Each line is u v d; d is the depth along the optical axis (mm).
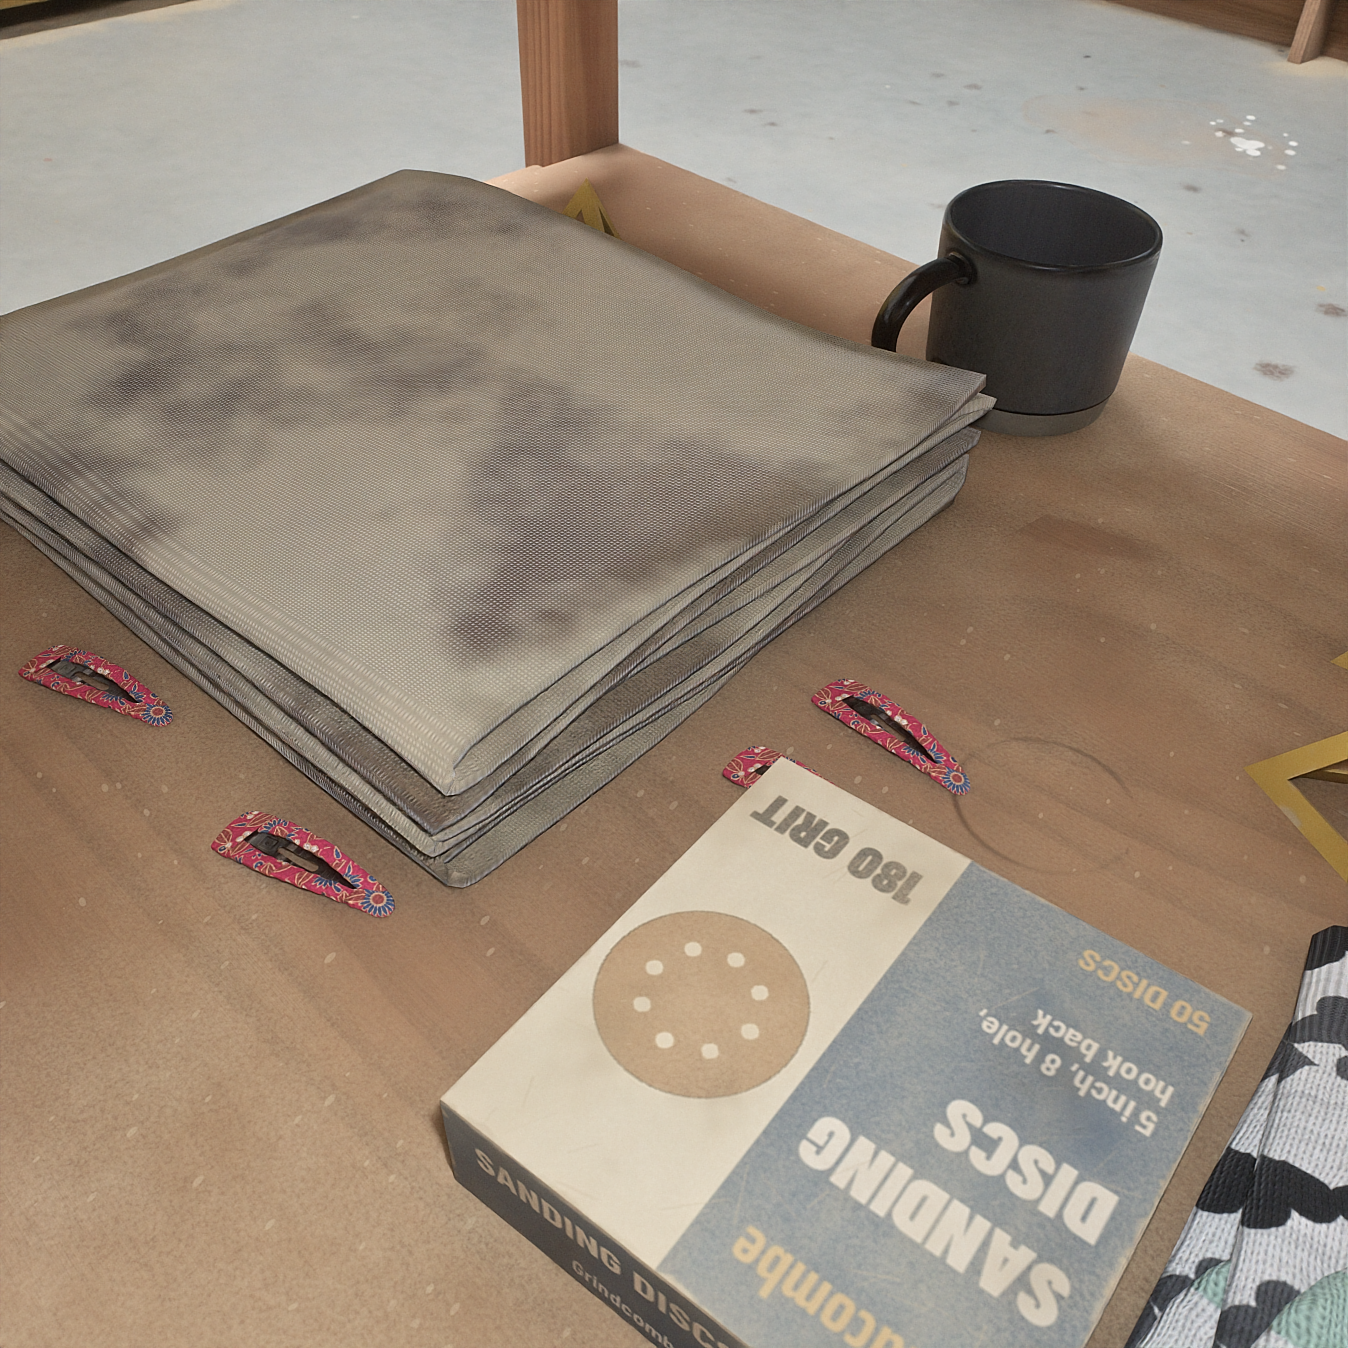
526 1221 293
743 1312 252
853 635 461
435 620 375
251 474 438
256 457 446
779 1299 254
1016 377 540
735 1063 292
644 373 489
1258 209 1309
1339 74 1632
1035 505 524
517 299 532
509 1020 342
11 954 354
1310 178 1373
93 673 433
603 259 559
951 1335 249
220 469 439
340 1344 281
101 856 380
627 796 402
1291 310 1144
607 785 405
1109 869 384
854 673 446
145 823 390
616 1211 266
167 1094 324
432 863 368
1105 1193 271
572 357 497
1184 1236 296
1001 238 583
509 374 488
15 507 468
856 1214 267
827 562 460
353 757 362
